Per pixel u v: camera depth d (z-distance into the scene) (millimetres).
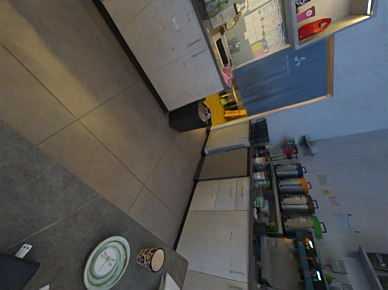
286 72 2212
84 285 298
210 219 1747
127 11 1415
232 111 4565
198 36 1399
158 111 1985
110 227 359
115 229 368
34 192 263
